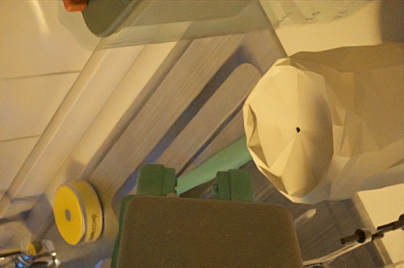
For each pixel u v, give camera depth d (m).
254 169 0.862
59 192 1.144
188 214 0.155
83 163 1.151
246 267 0.139
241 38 0.841
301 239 0.819
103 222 1.123
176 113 0.950
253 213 0.157
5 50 0.901
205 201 0.160
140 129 1.016
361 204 0.741
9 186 1.235
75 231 1.122
